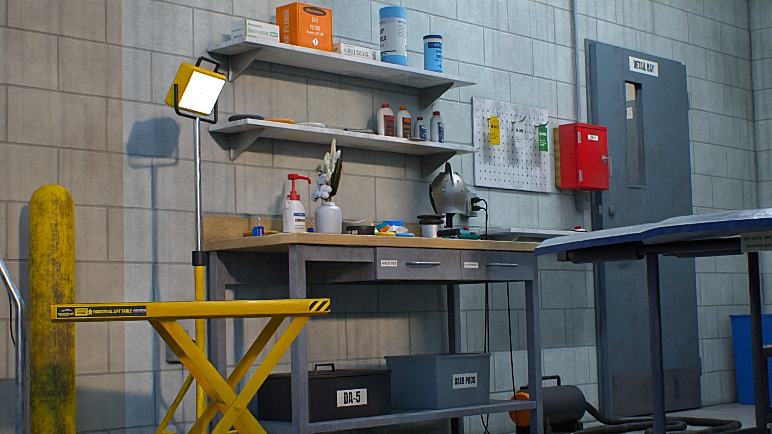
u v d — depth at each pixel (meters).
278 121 5.031
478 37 6.294
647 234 3.510
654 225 3.541
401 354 5.714
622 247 3.790
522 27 6.569
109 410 4.567
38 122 4.443
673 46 7.678
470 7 6.265
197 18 4.998
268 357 3.304
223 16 5.097
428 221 5.408
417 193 5.874
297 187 5.323
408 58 5.899
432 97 5.890
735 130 8.173
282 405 4.788
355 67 5.410
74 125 4.549
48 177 4.455
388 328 5.664
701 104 7.875
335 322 5.427
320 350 5.350
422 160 5.917
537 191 6.545
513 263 5.475
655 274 3.728
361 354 5.527
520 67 6.530
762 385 4.157
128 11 4.759
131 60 4.752
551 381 6.523
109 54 4.682
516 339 6.336
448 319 5.909
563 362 6.612
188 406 4.825
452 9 6.162
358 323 5.528
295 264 4.567
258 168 5.173
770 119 8.292
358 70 5.477
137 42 4.778
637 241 3.770
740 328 7.742
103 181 4.621
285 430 4.571
